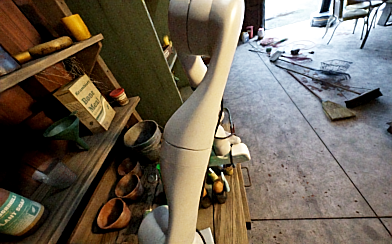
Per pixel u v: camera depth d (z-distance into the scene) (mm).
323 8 3885
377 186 1226
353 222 1107
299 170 1463
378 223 1071
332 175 1363
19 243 357
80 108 541
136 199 709
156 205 688
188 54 277
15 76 330
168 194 256
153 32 679
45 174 587
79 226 563
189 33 218
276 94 2383
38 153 571
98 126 601
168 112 986
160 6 1039
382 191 1195
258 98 2421
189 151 237
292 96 2258
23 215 344
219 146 562
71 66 749
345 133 1625
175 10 211
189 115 230
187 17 210
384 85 1976
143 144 750
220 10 196
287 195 1335
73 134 487
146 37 694
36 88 550
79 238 556
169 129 246
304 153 1575
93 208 626
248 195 1414
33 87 547
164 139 255
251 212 1309
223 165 695
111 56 760
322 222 1149
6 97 511
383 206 1130
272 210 1282
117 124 636
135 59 764
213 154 632
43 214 381
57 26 593
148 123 900
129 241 608
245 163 1657
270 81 2686
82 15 648
